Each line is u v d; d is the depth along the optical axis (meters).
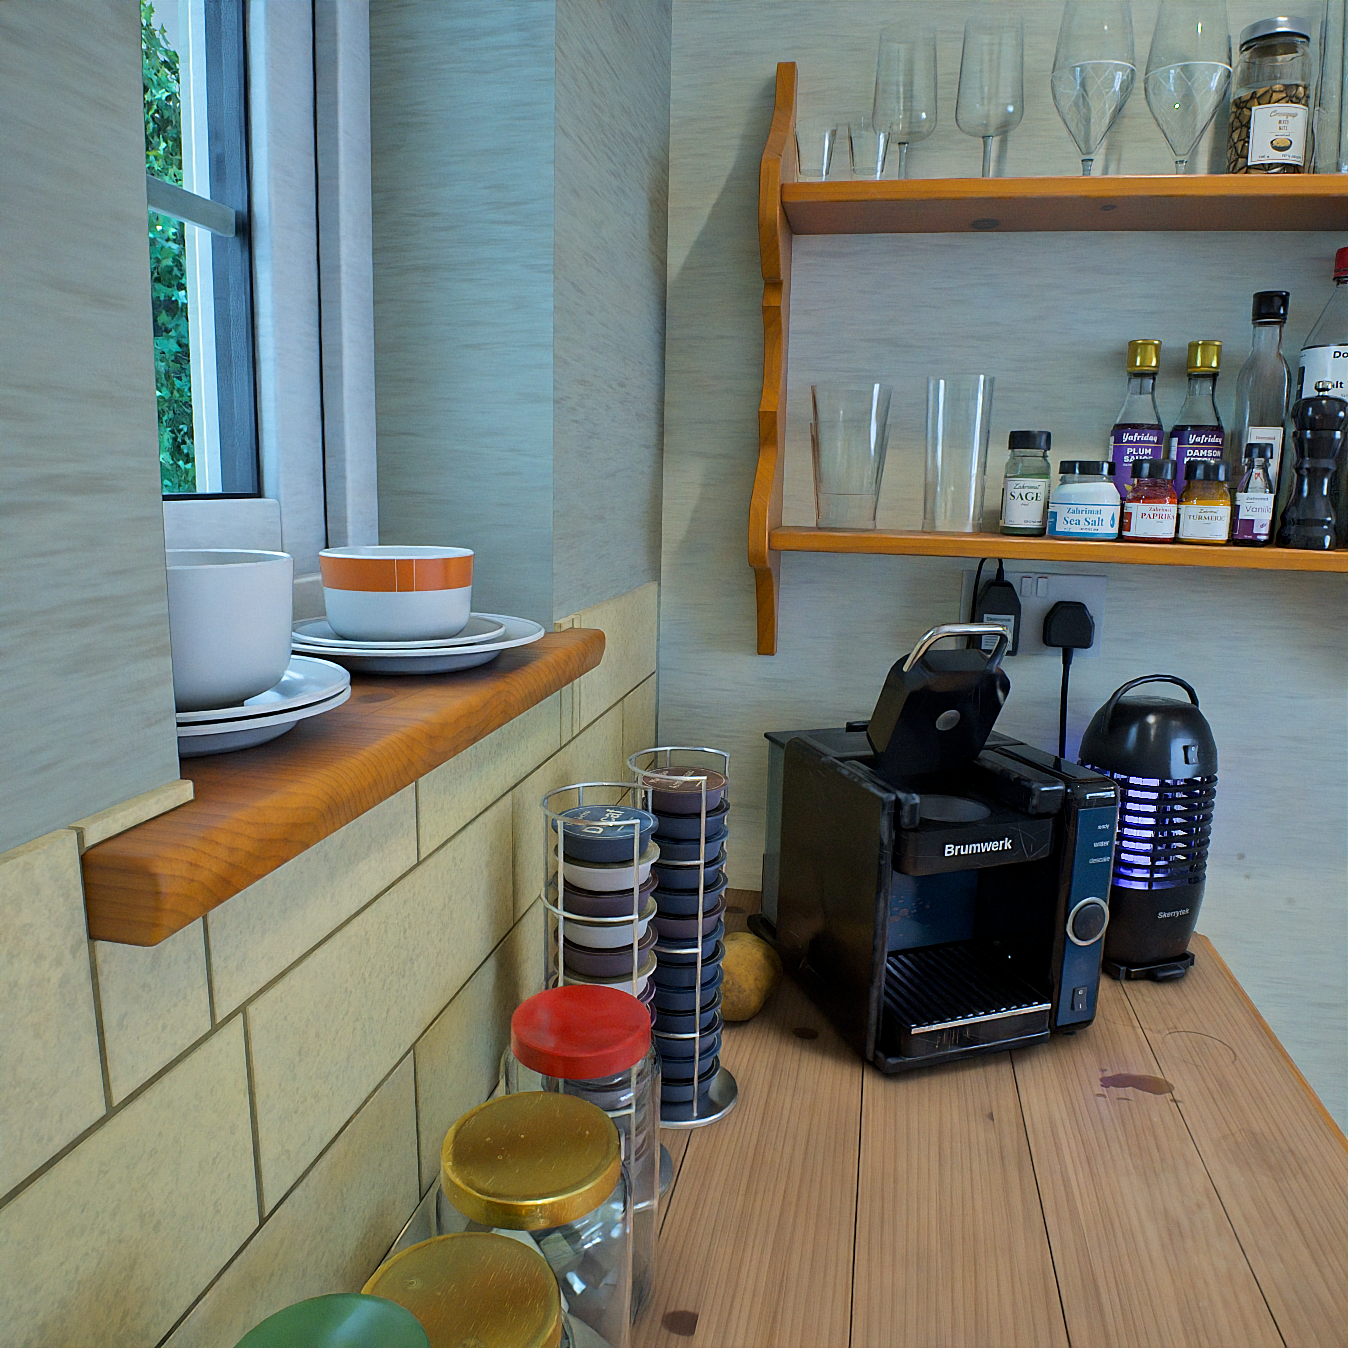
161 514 0.343
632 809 0.669
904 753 0.843
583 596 0.846
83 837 0.308
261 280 0.667
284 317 0.680
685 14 1.033
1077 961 0.841
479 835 0.629
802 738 0.937
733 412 1.093
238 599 0.411
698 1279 0.594
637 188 0.941
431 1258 0.391
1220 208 0.890
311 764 0.408
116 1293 0.327
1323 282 0.958
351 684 0.565
